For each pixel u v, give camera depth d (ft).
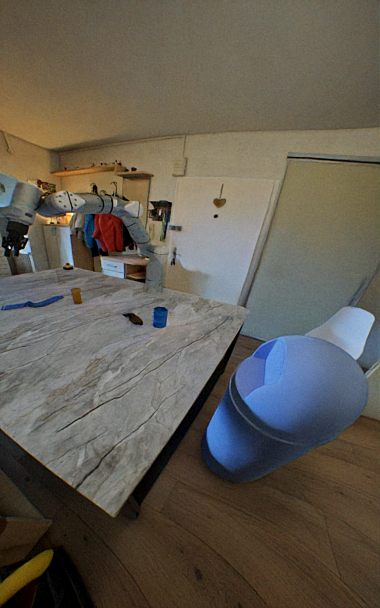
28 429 1.318
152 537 2.098
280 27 2.419
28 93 4.030
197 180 5.932
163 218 7.108
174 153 5.796
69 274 5.465
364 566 2.142
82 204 2.375
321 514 2.467
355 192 4.373
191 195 6.260
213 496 2.613
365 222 4.610
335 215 4.846
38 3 2.679
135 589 1.820
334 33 2.436
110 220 7.210
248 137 4.787
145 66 3.045
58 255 8.999
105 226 7.235
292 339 2.090
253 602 1.851
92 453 1.247
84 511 2.240
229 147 5.114
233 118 4.178
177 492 2.624
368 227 4.634
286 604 1.876
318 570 2.054
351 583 2.039
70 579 1.781
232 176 5.525
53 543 1.989
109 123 4.909
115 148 6.450
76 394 1.742
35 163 6.969
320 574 2.037
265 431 1.805
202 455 3.262
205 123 4.563
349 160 4.100
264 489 2.760
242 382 2.233
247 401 1.923
